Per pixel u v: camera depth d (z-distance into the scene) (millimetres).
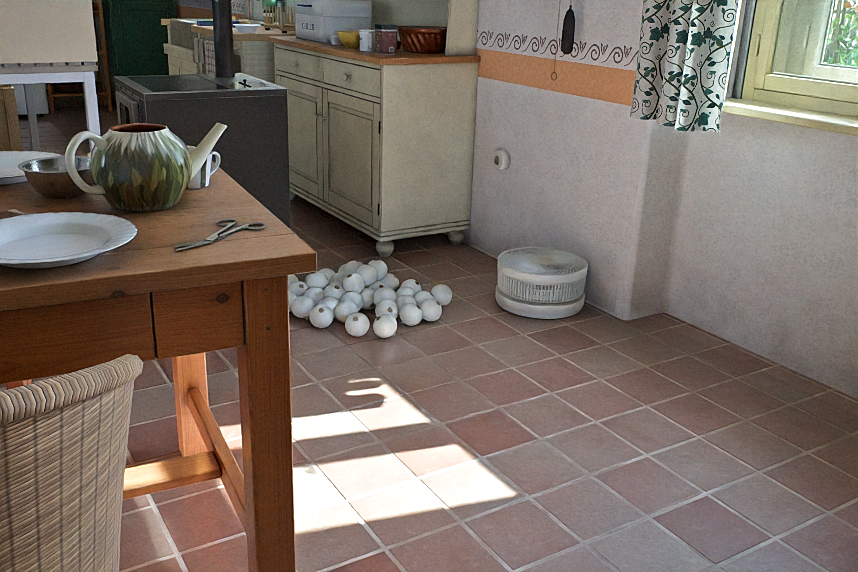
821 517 1949
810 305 2613
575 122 3121
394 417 2331
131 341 1210
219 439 1805
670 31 2495
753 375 2654
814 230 2561
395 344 2798
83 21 2423
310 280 3098
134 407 2341
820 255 2557
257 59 4521
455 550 1795
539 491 2013
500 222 3632
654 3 2566
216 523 1858
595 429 2302
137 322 1204
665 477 2087
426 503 1953
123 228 1246
